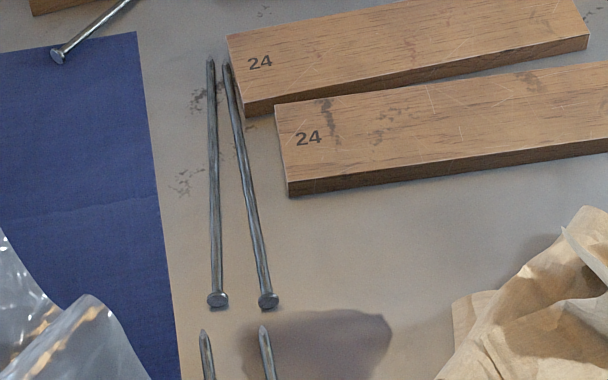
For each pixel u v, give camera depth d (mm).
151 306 645
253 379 614
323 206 685
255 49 746
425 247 663
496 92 715
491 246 662
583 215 643
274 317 638
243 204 688
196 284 654
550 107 705
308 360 620
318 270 656
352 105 713
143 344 629
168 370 619
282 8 792
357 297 644
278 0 798
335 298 644
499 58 742
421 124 701
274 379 606
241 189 695
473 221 673
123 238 675
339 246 666
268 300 635
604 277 590
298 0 797
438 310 637
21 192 699
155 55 769
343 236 670
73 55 771
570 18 753
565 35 743
